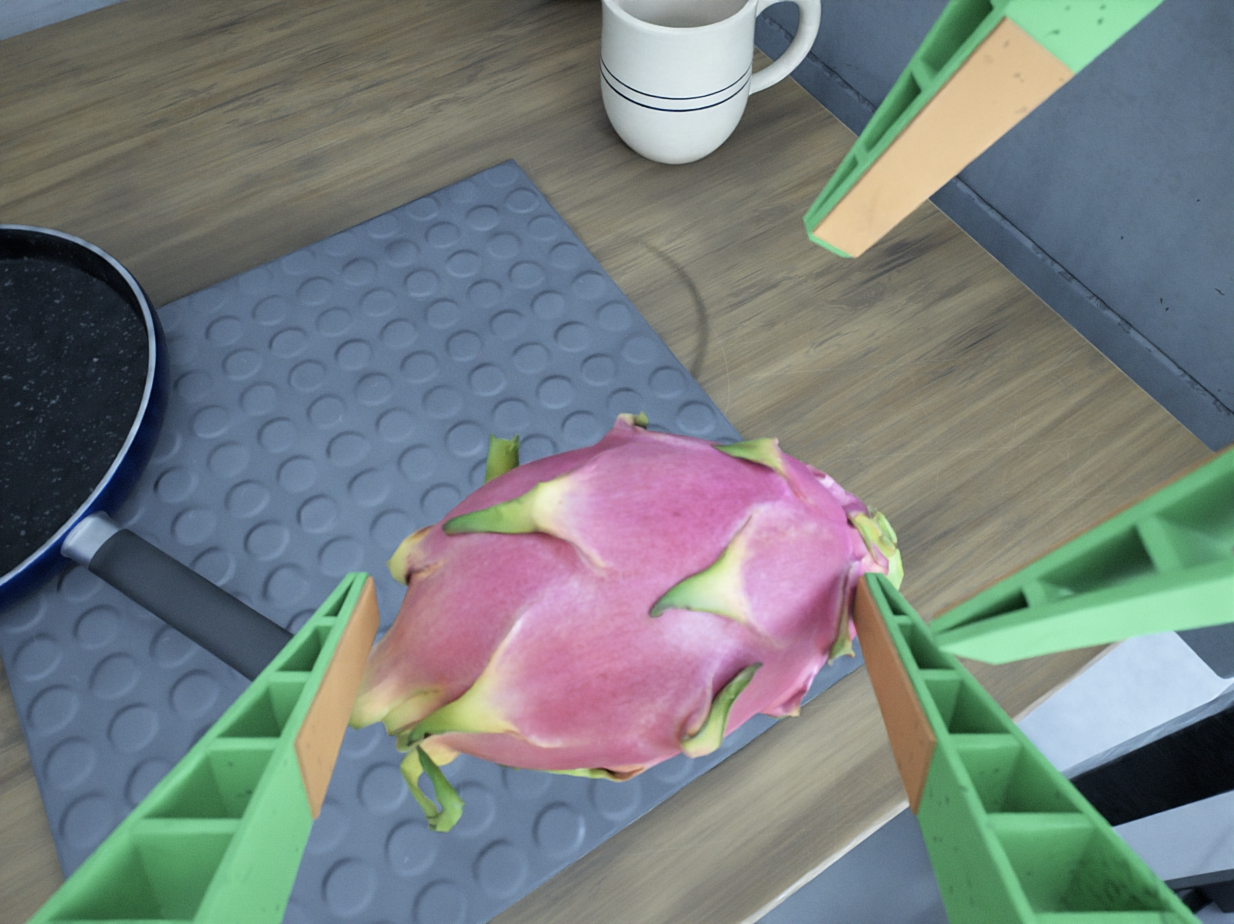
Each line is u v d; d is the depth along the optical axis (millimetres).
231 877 120
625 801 348
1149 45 421
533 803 347
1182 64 412
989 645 118
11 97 567
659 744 176
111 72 580
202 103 565
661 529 169
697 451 187
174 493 417
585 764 181
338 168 535
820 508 190
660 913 332
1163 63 419
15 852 343
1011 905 117
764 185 529
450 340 463
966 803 132
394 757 356
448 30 604
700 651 168
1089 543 104
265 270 487
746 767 359
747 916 332
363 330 466
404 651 181
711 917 332
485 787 350
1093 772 765
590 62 587
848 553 192
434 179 531
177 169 534
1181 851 1097
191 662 376
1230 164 415
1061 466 431
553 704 166
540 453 428
